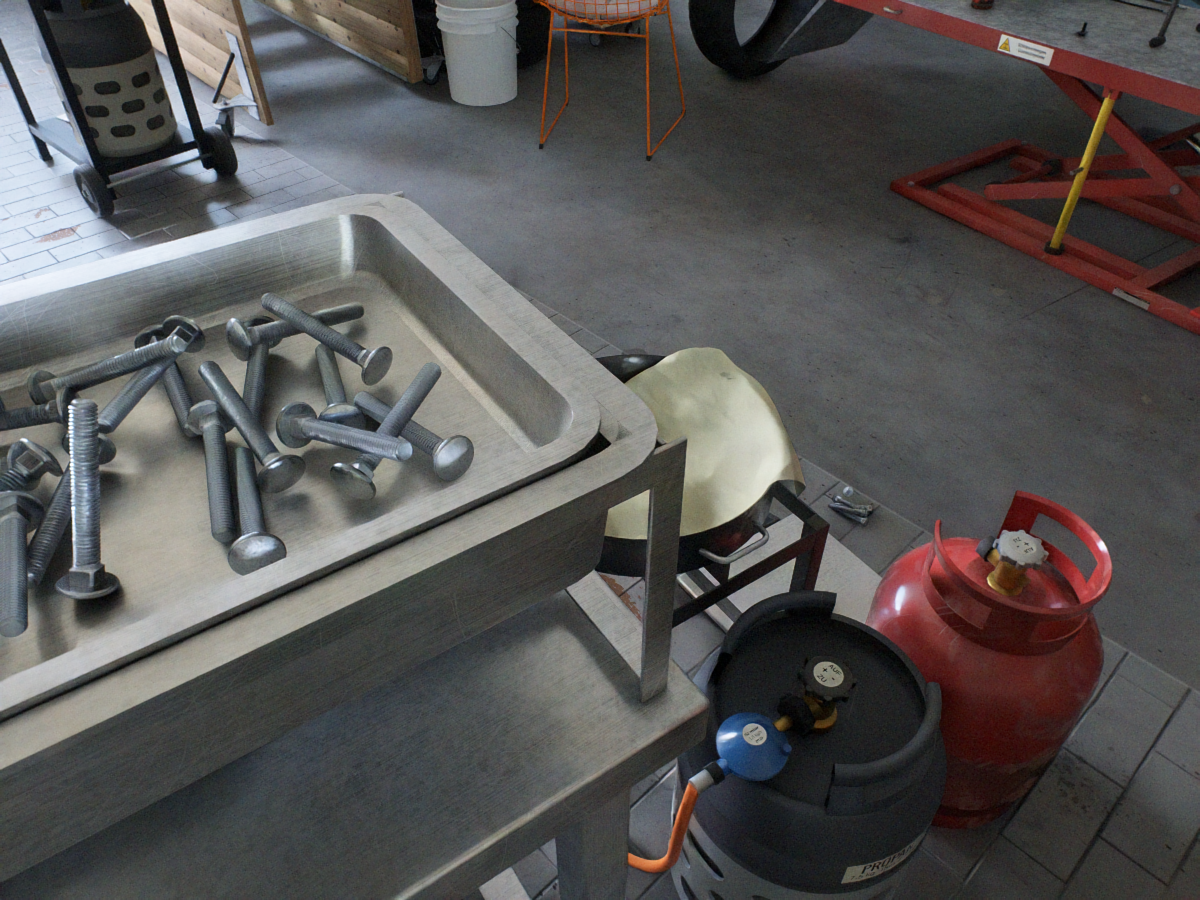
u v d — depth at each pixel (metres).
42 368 0.459
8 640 0.333
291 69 3.785
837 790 0.881
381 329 0.491
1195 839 1.289
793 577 1.225
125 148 2.754
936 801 0.960
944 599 1.147
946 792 1.222
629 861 1.207
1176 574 1.664
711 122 3.339
